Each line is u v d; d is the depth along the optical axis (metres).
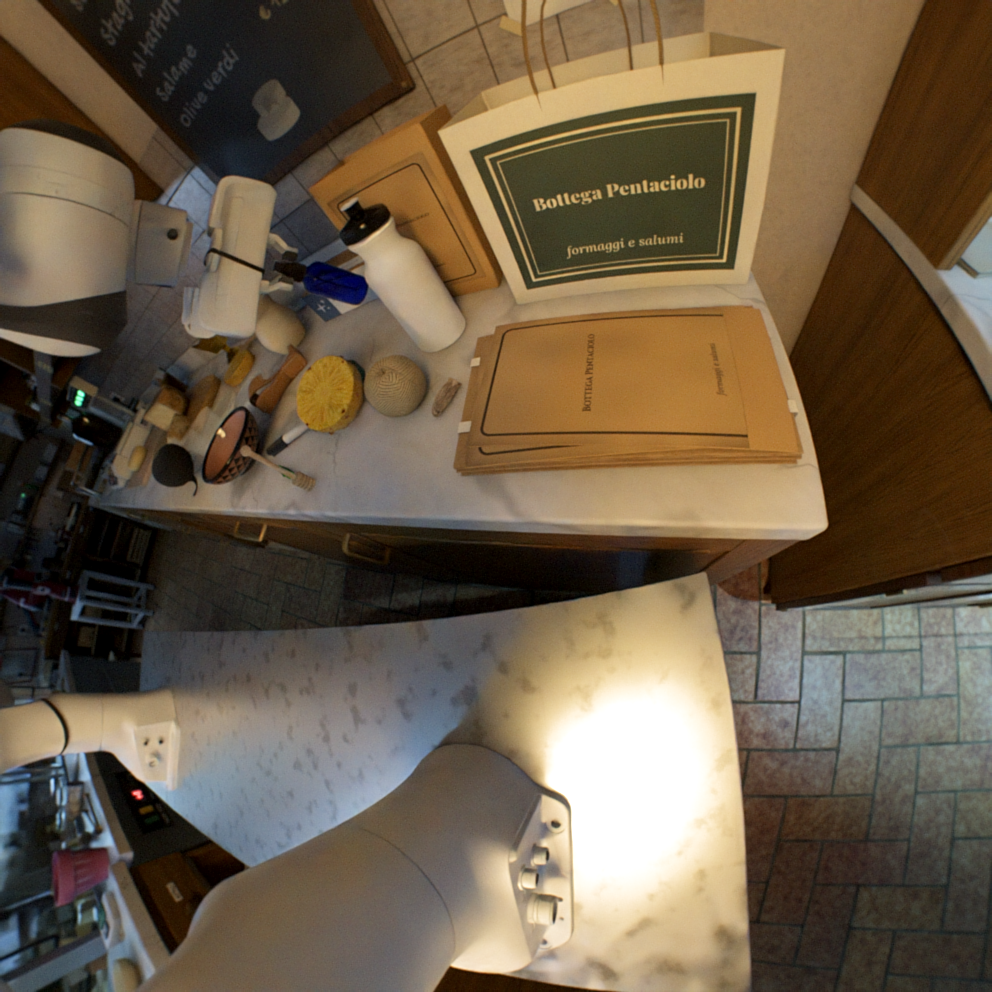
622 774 0.218
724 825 0.173
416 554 0.632
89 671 1.167
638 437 0.250
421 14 0.196
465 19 0.203
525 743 0.253
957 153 0.117
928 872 0.360
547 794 0.225
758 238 0.424
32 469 1.822
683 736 0.212
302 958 0.056
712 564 0.377
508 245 0.303
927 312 0.224
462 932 0.108
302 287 0.664
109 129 0.239
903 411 0.300
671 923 0.152
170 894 0.379
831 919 0.425
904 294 0.253
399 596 1.361
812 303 0.501
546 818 0.215
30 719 0.224
